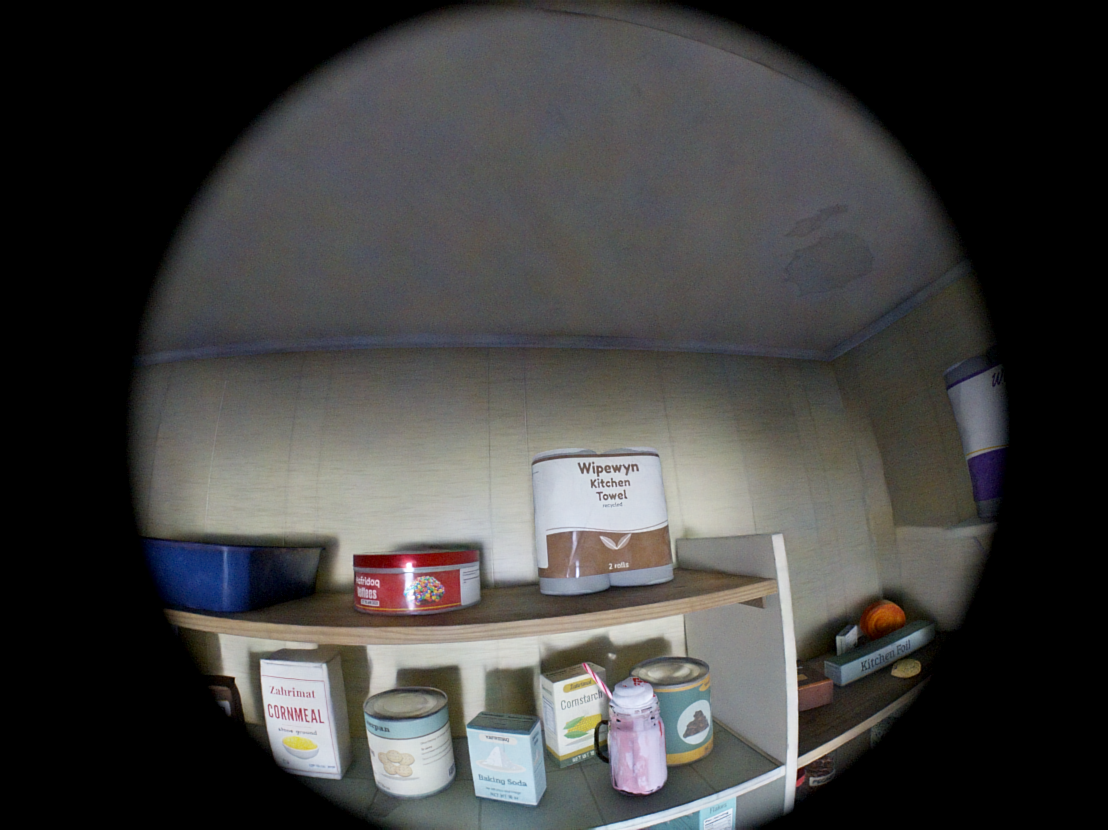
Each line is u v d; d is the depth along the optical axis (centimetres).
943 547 63.4
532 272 62.1
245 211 38.8
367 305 65.4
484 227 51.1
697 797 34.3
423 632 35.6
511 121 35.5
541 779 39.0
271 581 41.8
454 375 77.4
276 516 62.2
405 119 33.1
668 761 42.9
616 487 57.0
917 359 71.4
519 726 40.3
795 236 54.7
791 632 42.3
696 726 44.4
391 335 75.6
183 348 65.2
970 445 48.8
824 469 88.2
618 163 42.1
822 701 49.1
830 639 74.5
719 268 63.5
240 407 66.4
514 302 70.2
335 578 61.3
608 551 53.7
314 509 64.2
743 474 83.0
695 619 65.1
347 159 36.3
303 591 50.5
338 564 62.2
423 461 71.0
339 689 44.9
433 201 45.3
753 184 44.9
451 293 65.4
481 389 77.6
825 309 77.2
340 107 29.6
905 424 75.8
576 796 37.9
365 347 74.6
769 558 46.1
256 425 66.2
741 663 50.2
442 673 60.0
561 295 69.3
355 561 44.9
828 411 94.1
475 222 50.0
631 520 55.8
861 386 89.4
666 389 85.8
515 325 78.2
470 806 35.6
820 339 92.1
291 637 32.4
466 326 76.7
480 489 71.5
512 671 62.4
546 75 30.4
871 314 78.8
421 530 67.1
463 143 37.5
